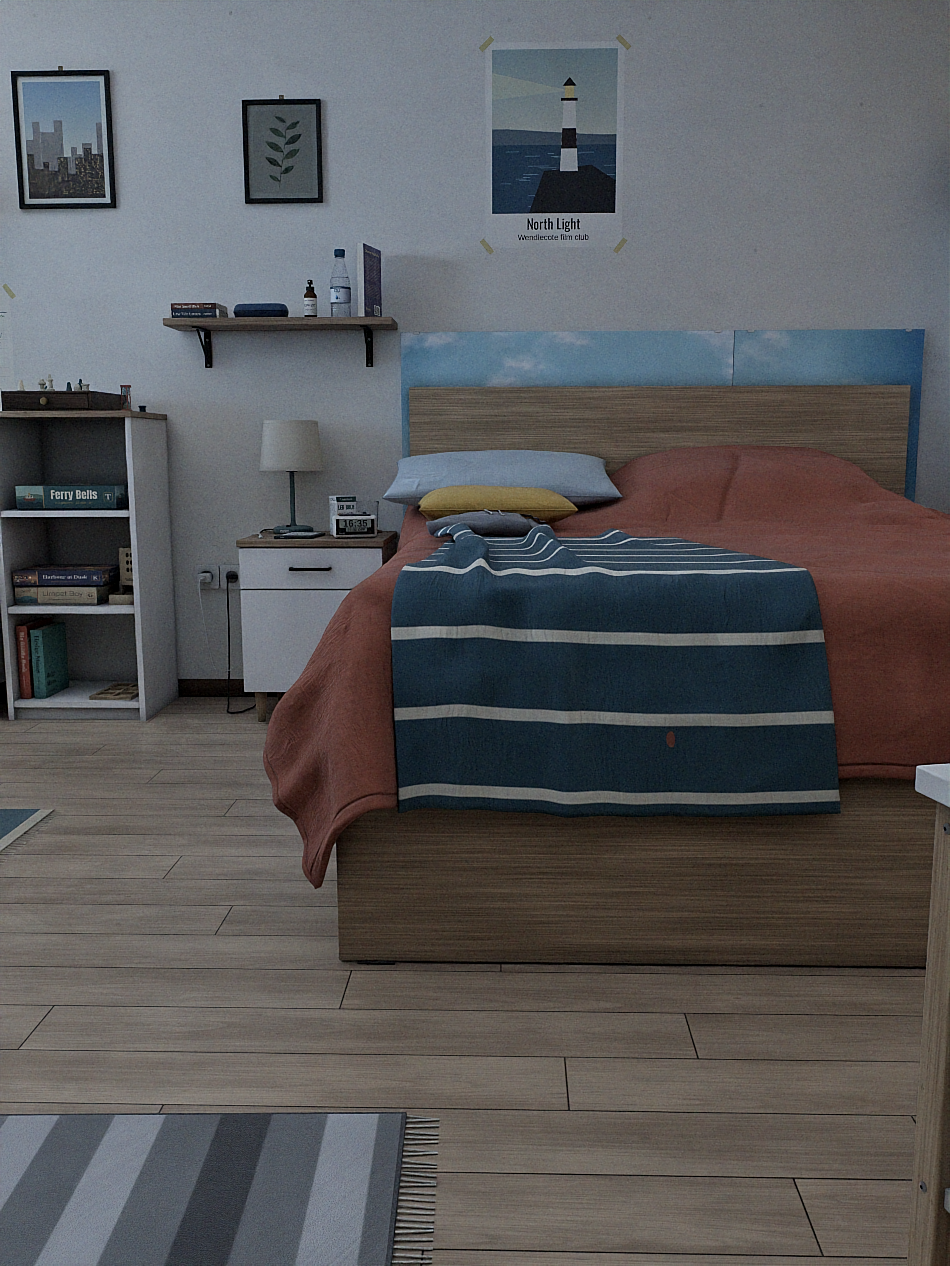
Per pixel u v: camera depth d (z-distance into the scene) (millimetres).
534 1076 1473
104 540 3677
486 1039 1566
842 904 1760
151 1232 1171
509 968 1781
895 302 3505
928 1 3364
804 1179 1263
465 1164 1291
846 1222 1193
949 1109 927
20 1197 1227
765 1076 1472
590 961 1787
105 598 3481
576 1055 1524
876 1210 1211
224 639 3739
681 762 1695
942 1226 944
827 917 1764
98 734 3266
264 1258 1133
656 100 3431
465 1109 1399
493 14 3406
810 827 1741
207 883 2135
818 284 3503
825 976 1751
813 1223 1191
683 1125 1365
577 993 1698
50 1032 1588
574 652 1692
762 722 1684
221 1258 1133
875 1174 1272
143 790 2723
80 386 3530
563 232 3500
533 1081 1461
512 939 1785
